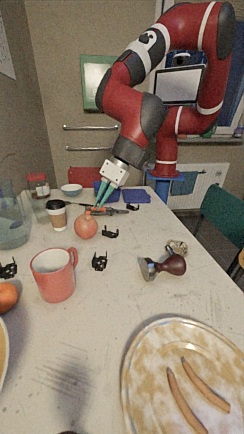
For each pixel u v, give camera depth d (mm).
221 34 510
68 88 1469
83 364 278
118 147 462
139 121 433
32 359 283
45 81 1428
